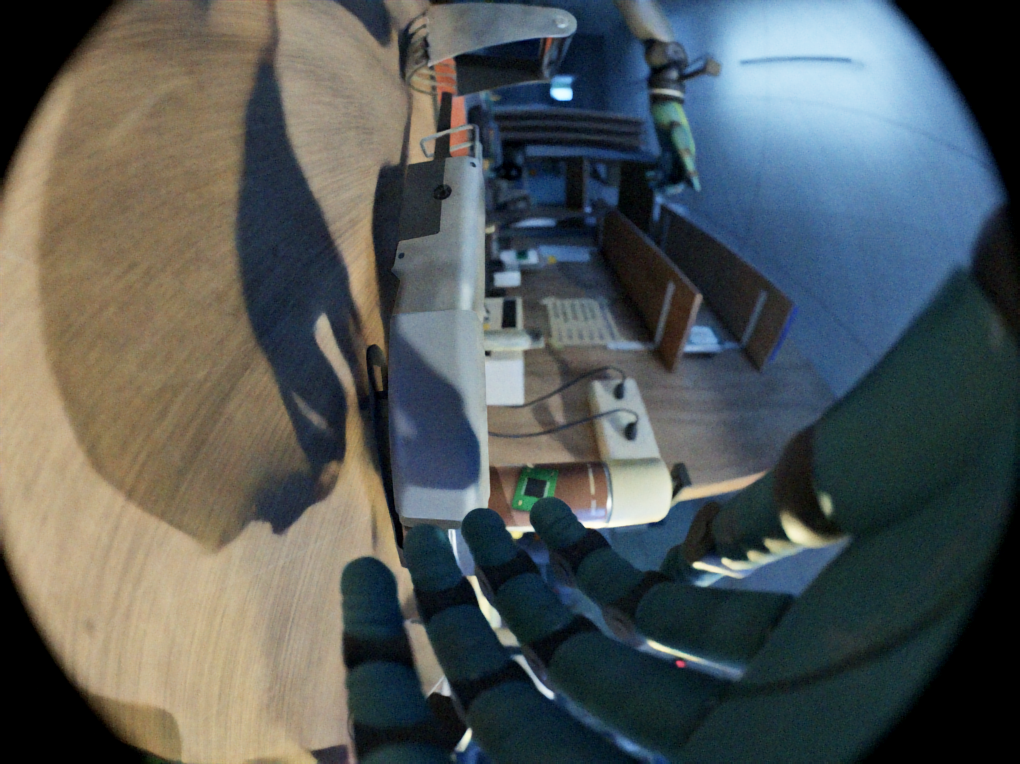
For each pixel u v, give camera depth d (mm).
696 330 650
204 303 53
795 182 1154
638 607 53
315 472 100
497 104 5512
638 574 64
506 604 64
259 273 73
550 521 84
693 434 502
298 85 66
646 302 738
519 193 791
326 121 90
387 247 170
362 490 135
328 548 99
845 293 966
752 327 624
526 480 222
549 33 111
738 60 1102
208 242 51
